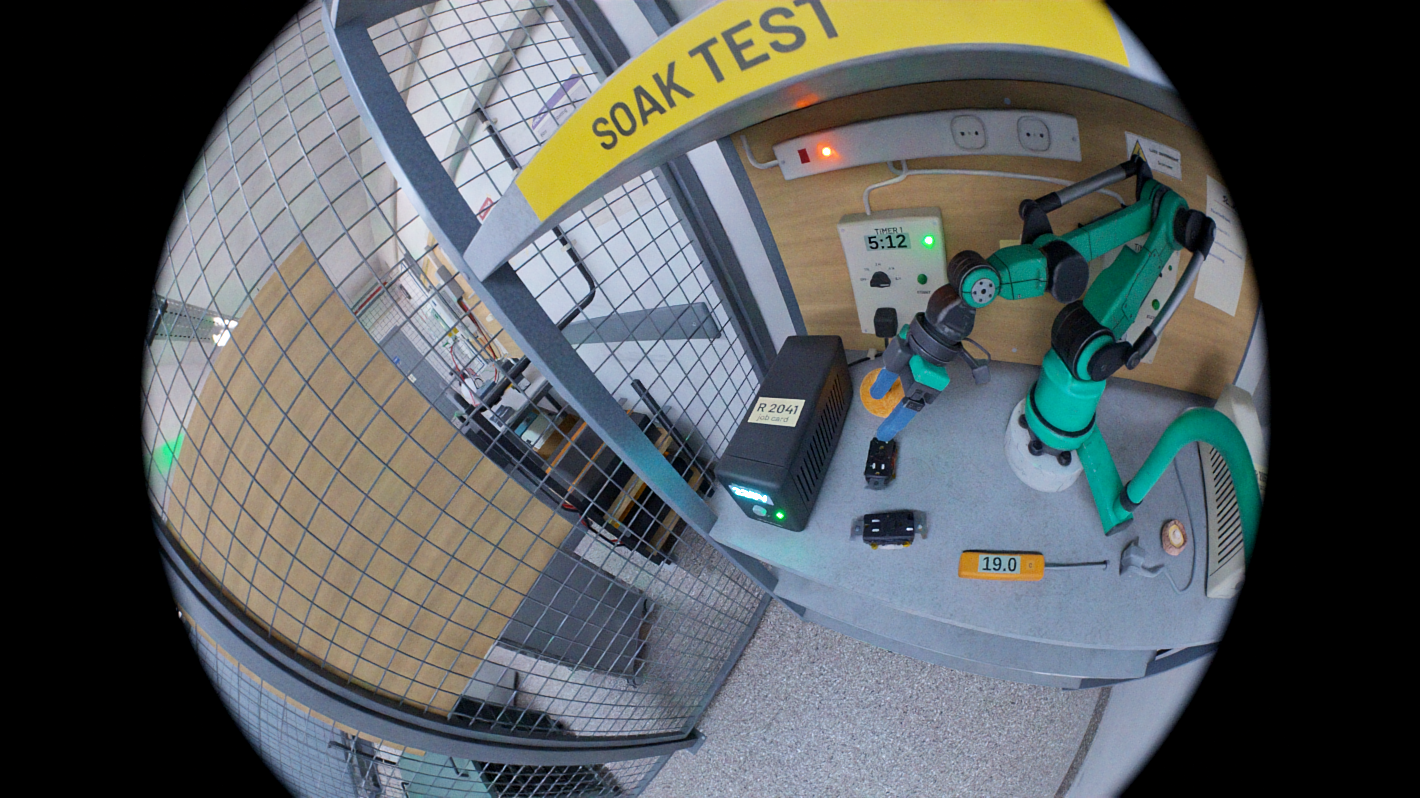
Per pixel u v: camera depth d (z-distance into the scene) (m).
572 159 0.102
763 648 1.080
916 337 0.270
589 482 1.244
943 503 0.383
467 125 0.654
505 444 0.883
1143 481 0.124
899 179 0.356
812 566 0.419
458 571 0.378
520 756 0.380
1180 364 0.157
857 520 0.434
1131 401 0.256
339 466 0.241
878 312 0.494
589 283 1.033
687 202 0.602
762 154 0.449
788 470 0.389
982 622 0.257
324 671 0.159
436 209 0.196
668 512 1.546
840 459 0.515
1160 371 0.205
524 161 0.762
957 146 0.255
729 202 0.617
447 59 0.470
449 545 0.370
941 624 0.518
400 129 0.143
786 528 0.458
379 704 0.210
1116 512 0.165
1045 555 0.255
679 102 0.070
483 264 0.214
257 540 0.129
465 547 0.389
